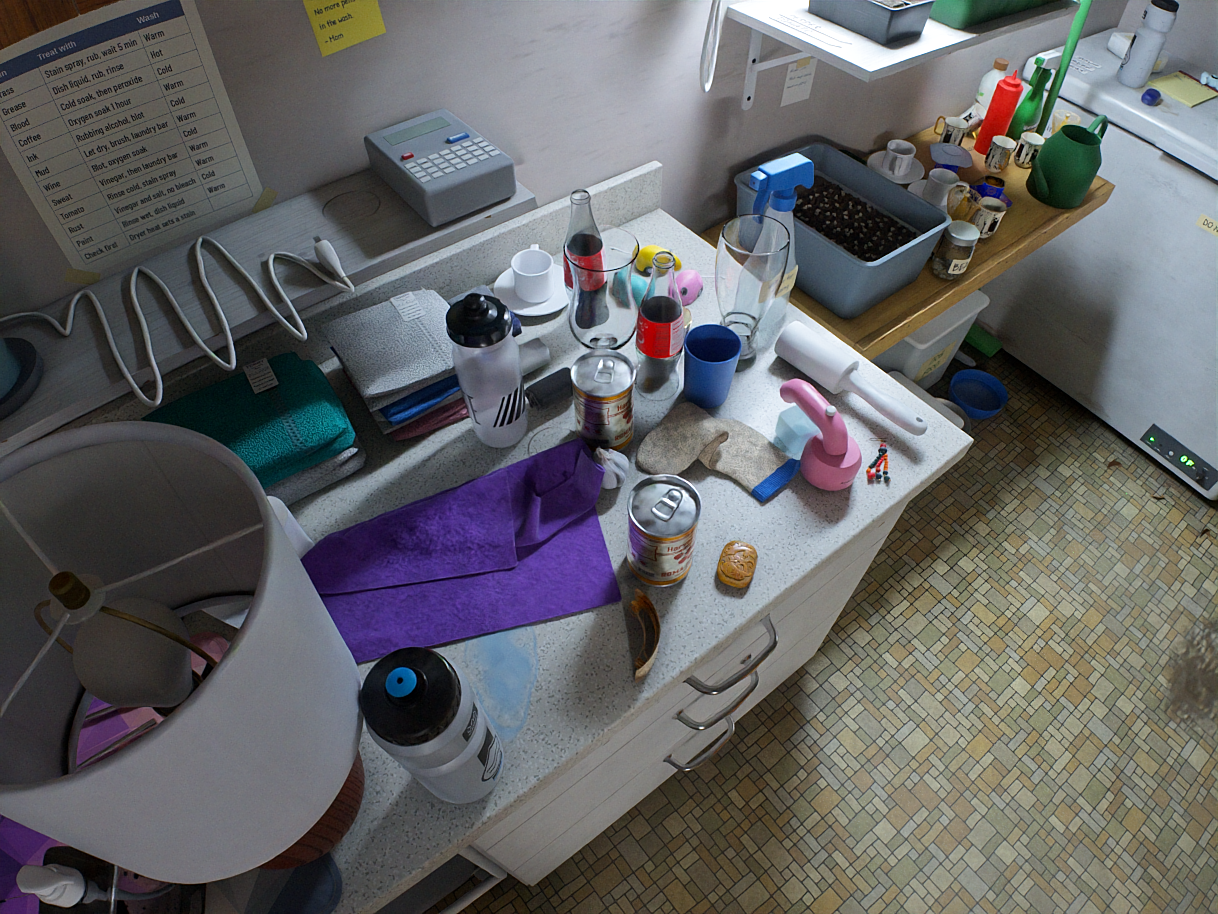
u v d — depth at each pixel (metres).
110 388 0.614
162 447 0.382
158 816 0.299
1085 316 1.873
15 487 0.356
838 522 0.802
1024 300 2.006
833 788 1.421
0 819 0.579
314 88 0.723
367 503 0.809
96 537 0.415
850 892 1.301
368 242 0.736
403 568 0.754
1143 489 1.882
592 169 1.051
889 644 1.611
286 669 0.337
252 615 0.301
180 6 0.588
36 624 0.400
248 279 0.692
